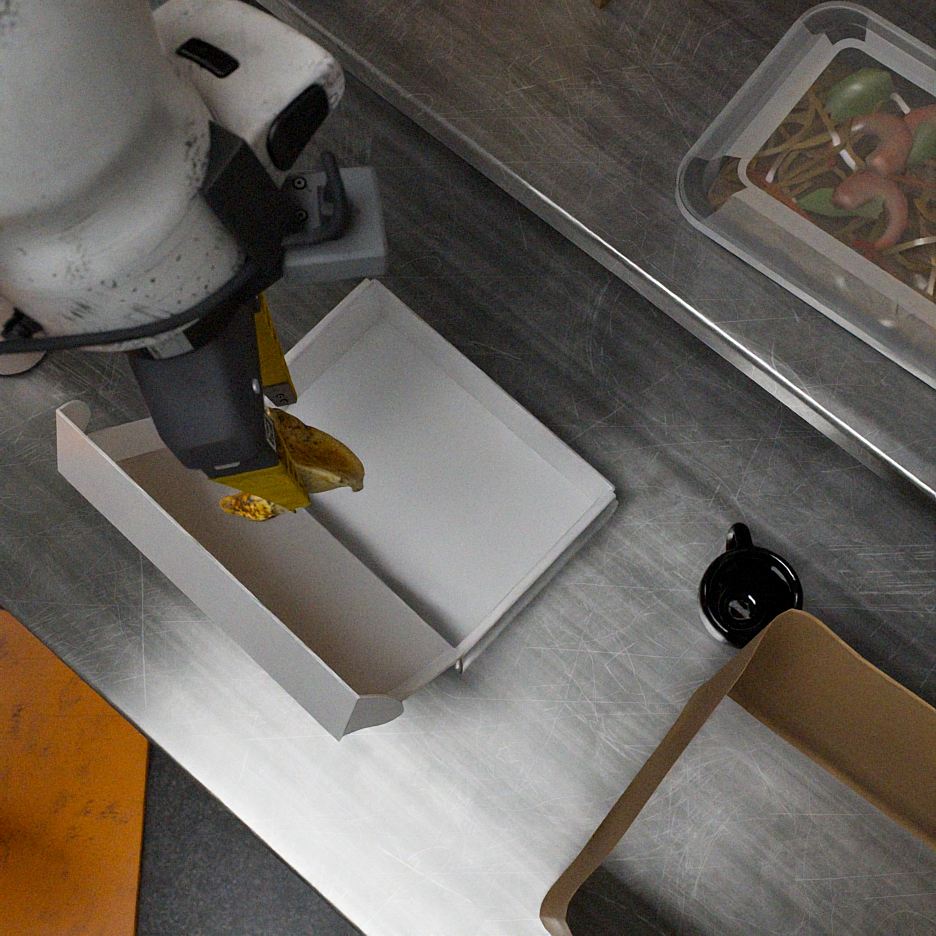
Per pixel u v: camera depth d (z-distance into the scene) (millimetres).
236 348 524
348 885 904
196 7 484
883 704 733
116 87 373
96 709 1780
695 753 927
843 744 848
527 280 1024
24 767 1760
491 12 839
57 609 956
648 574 961
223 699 938
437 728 932
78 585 961
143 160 404
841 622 951
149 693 940
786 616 717
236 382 521
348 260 487
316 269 490
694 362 1005
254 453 544
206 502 851
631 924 896
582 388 1000
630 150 812
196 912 1722
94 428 993
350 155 1054
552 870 906
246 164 439
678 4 840
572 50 831
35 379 1004
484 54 830
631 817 703
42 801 1748
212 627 952
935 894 901
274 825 915
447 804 918
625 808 806
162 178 415
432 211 1040
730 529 934
